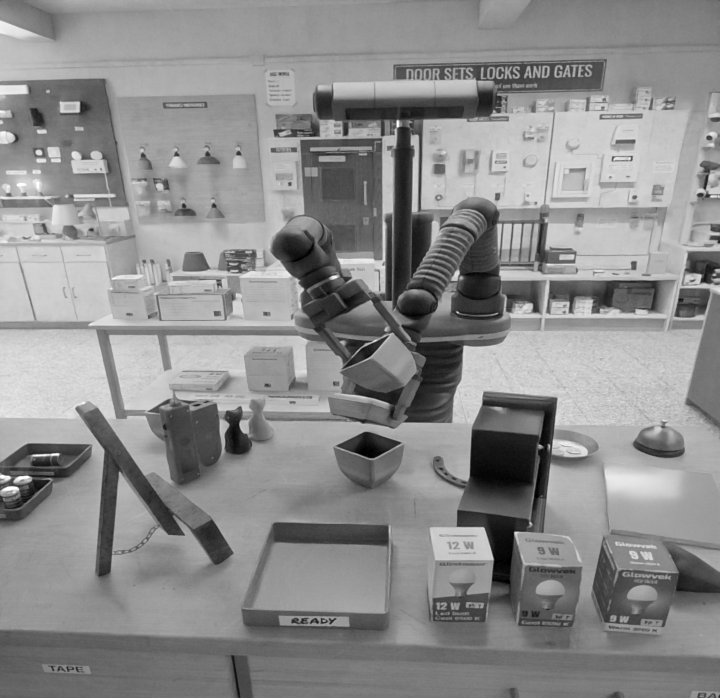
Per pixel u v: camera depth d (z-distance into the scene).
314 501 0.985
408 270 1.584
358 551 0.850
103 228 5.002
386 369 0.946
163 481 0.889
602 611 0.706
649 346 4.322
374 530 0.872
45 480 1.019
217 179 4.898
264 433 1.204
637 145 4.471
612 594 0.676
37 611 0.746
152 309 2.680
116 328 2.564
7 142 4.796
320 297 0.995
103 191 4.965
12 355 4.327
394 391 1.669
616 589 0.672
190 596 0.768
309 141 4.584
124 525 0.926
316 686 0.748
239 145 4.772
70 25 4.490
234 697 0.772
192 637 0.702
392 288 1.620
